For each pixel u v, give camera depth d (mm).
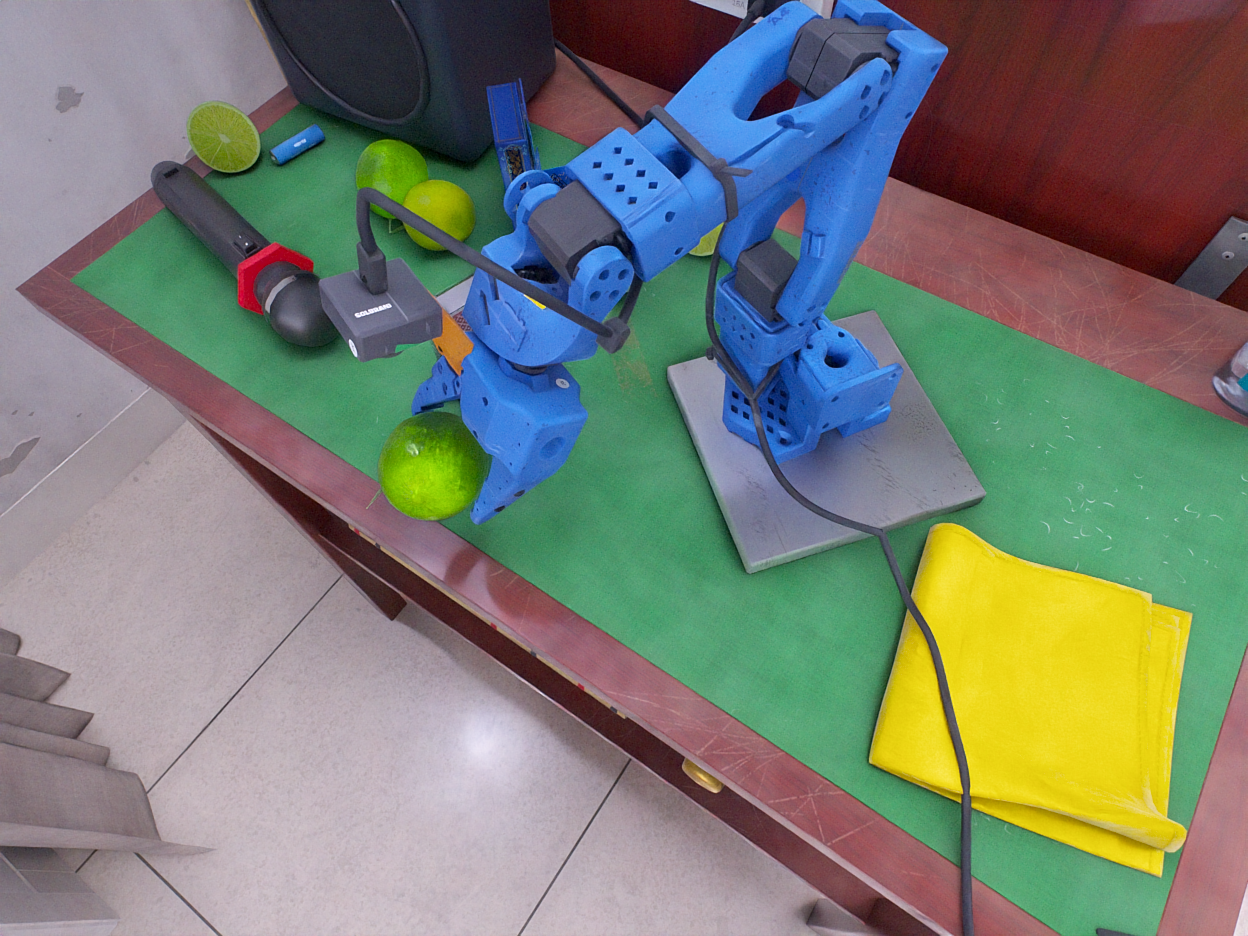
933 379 548
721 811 849
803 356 457
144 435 1493
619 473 523
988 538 488
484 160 680
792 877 1123
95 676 1315
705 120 316
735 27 672
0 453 1283
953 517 496
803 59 327
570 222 304
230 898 1144
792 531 480
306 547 1413
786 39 326
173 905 1143
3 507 1332
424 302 308
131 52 1158
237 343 592
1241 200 549
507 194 322
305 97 694
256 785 1218
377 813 1190
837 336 461
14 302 1189
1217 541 481
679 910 1110
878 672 451
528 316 322
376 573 1003
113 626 1356
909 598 453
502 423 343
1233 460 507
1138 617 454
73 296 623
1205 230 577
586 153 312
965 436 524
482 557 497
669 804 1177
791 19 327
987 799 415
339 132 707
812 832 412
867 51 312
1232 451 510
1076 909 391
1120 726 425
